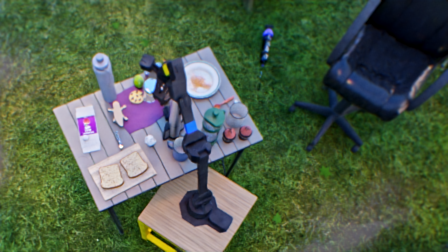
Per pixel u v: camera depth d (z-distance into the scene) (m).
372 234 2.003
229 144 1.339
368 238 1.998
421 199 2.056
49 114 2.116
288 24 2.273
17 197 1.998
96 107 1.359
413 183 2.077
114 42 2.221
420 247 1.995
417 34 1.608
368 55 1.662
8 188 2.011
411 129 2.146
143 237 1.887
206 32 2.264
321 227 2.006
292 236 1.985
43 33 2.229
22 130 2.090
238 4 2.317
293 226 2.000
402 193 2.055
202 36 2.260
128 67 2.198
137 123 1.347
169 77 0.979
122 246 1.955
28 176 2.029
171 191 1.488
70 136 1.330
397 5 1.543
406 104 1.573
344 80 1.617
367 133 2.140
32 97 2.138
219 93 1.385
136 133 1.339
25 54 2.198
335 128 2.142
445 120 2.157
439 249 1.985
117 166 1.283
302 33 2.281
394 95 1.578
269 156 2.092
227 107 1.372
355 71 1.592
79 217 1.984
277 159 2.084
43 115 2.103
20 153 2.058
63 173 2.029
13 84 2.153
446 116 2.174
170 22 2.274
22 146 2.064
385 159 2.106
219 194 1.491
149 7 2.277
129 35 2.235
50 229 1.966
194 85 1.385
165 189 1.490
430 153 2.101
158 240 1.825
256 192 2.041
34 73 2.173
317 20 2.304
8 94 2.138
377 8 1.619
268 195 2.039
